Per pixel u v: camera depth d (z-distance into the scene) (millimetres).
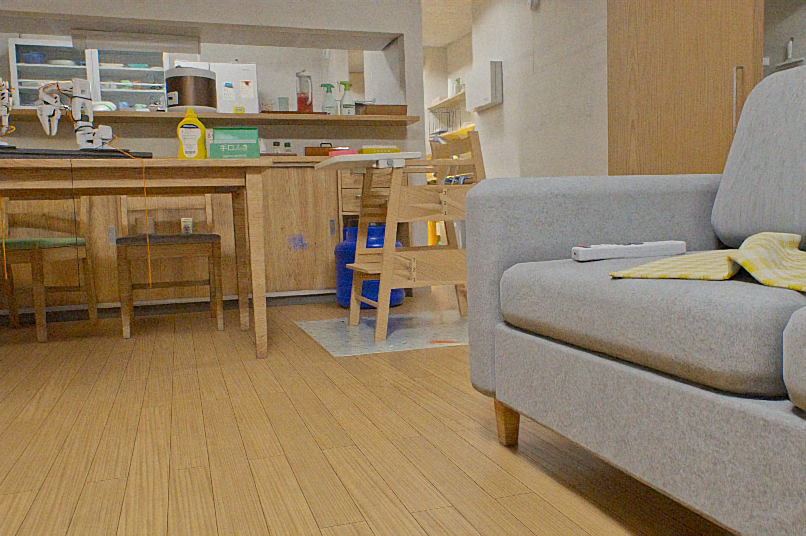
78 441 1609
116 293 3710
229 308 3901
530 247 1410
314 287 4036
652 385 930
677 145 3715
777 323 770
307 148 4002
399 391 1960
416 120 4174
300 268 4005
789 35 5134
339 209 4032
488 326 1408
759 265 852
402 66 4440
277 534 1097
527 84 5325
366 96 5296
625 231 1477
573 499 1193
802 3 5020
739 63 3290
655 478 935
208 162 2356
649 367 954
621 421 1000
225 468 1397
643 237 1492
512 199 1391
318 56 6757
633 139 4064
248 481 1323
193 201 3526
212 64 5795
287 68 6673
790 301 784
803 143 1295
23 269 3570
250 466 1403
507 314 1324
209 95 3877
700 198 1531
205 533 1110
